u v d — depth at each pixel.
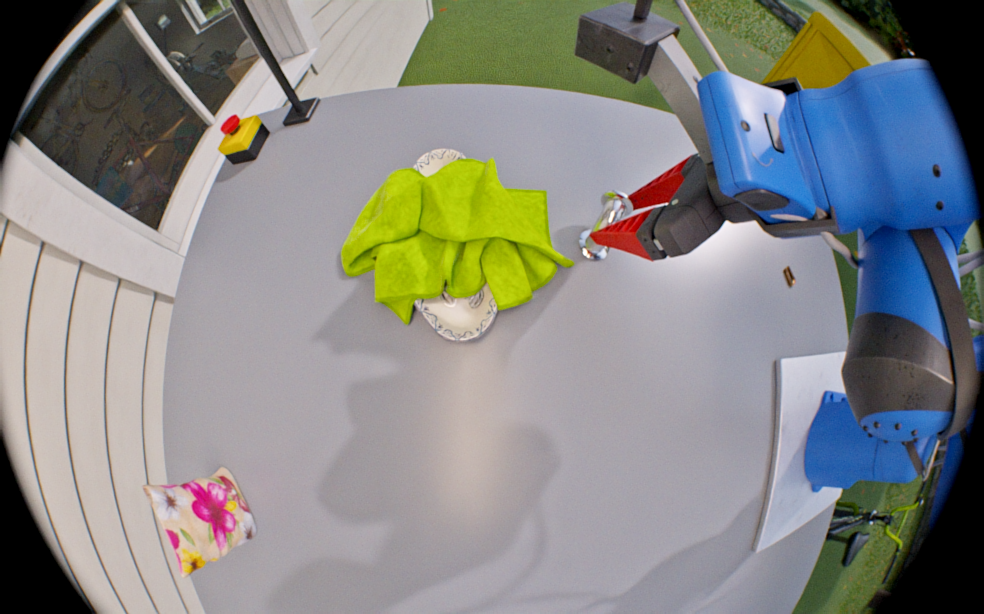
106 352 0.236
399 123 0.397
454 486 0.276
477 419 0.295
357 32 0.942
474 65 1.642
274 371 0.304
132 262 0.291
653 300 0.327
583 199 0.360
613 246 0.274
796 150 0.081
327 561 0.243
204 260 0.343
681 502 0.262
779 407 0.278
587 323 0.320
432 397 0.300
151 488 0.134
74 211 0.133
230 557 0.225
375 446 0.286
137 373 0.308
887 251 0.058
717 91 0.089
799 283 0.334
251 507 0.255
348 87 1.026
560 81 1.601
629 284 0.331
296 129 0.404
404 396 0.300
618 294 0.328
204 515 0.179
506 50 1.701
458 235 0.288
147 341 0.347
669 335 0.316
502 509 0.269
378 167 0.374
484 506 0.270
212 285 0.332
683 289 0.330
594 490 0.273
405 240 0.312
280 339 0.314
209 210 0.367
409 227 0.296
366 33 1.012
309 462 0.278
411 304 0.294
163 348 0.390
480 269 0.304
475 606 0.232
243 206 0.365
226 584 0.205
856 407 0.069
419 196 0.291
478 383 0.304
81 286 0.177
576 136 0.389
